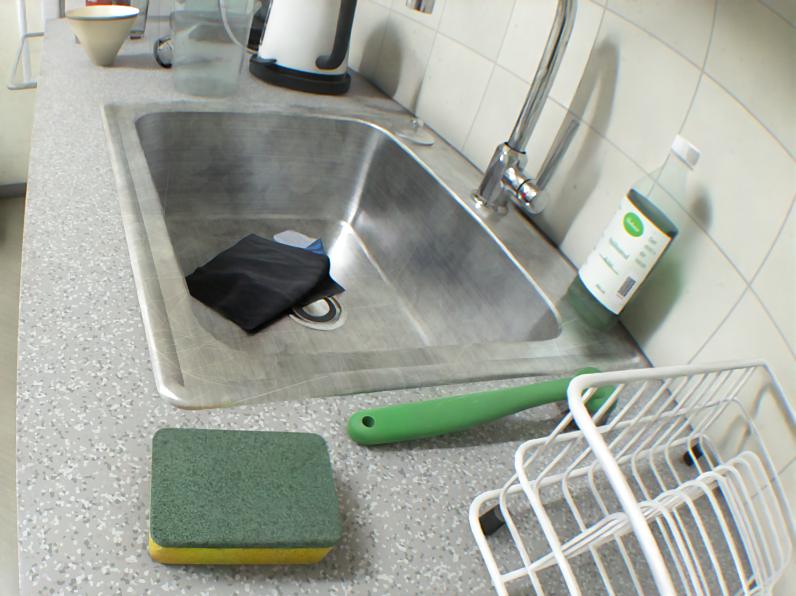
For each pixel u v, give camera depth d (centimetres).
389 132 61.3
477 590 24.6
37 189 45.9
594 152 38.3
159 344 33.5
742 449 26.2
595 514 27.5
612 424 21.9
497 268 46.9
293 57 65.6
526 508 27.7
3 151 190.8
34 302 36.1
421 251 59.3
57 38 85.2
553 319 40.2
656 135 29.2
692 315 31.0
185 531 22.9
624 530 23.5
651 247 29.9
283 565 25.4
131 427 30.0
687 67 20.9
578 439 22.0
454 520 27.2
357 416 29.7
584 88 36.2
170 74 69.9
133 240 40.4
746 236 22.0
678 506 25.6
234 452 25.5
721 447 28.9
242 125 62.5
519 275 44.0
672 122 26.4
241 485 24.4
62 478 27.8
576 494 28.4
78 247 40.2
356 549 26.0
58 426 29.8
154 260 39.1
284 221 74.6
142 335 34.5
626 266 32.9
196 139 63.4
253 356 33.5
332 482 24.7
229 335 58.8
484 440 30.7
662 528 24.3
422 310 60.8
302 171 69.3
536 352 36.0
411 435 29.2
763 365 21.6
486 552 23.4
